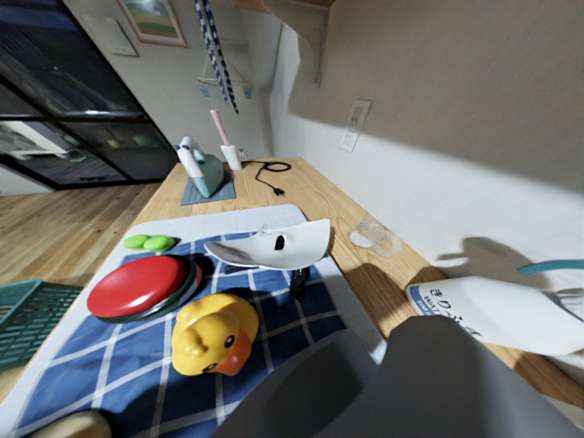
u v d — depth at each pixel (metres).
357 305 0.175
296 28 0.325
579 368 0.149
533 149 0.138
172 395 0.118
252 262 0.160
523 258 0.162
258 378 0.126
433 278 0.238
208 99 1.354
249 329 0.129
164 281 0.147
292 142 0.778
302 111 0.565
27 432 0.102
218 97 1.360
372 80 0.267
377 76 0.256
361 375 0.065
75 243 1.152
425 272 0.246
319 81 0.409
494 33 0.140
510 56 0.136
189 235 0.253
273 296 0.179
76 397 0.115
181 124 1.465
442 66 0.178
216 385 0.122
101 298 0.132
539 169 0.138
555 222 0.138
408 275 0.240
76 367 0.127
